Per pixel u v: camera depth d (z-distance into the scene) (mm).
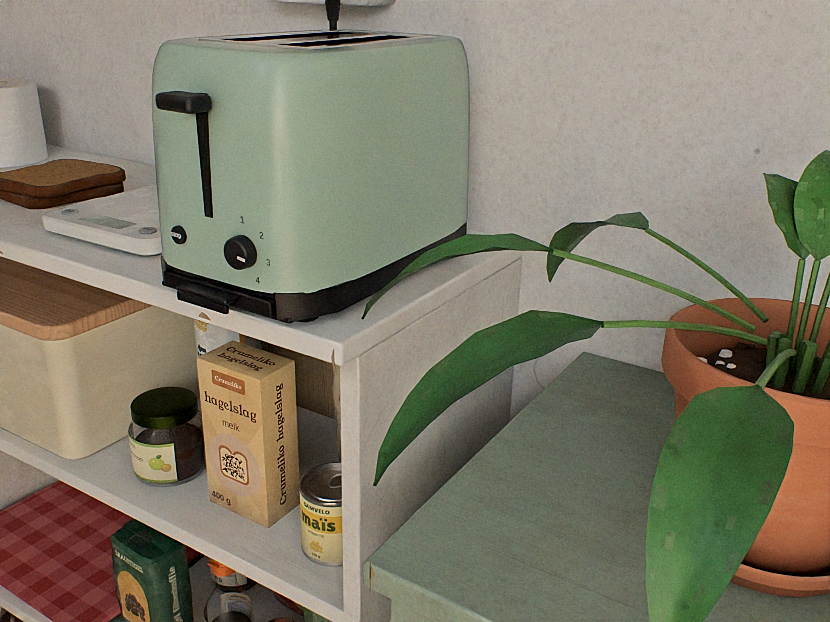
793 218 478
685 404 480
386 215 606
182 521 808
